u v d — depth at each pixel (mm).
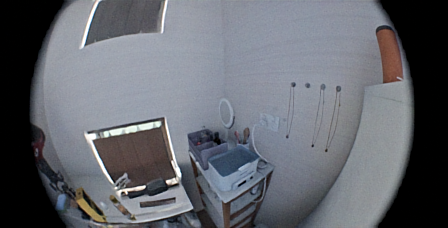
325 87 264
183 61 599
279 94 444
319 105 298
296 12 255
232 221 541
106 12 223
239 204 502
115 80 398
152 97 543
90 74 285
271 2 320
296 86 368
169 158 713
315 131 321
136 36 402
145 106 529
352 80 170
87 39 211
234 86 701
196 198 845
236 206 476
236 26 563
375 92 64
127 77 438
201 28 603
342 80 204
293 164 412
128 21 361
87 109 306
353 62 149
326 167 271
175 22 502
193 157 619
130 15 351
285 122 439
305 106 349
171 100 609
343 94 210
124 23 354
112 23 299
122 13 310
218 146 524
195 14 550
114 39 326
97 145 389
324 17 172
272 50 420
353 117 184
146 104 530
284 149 454
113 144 468
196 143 631
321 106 292
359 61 127
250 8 432
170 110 616
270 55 436
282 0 273
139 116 516
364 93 130
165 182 446
